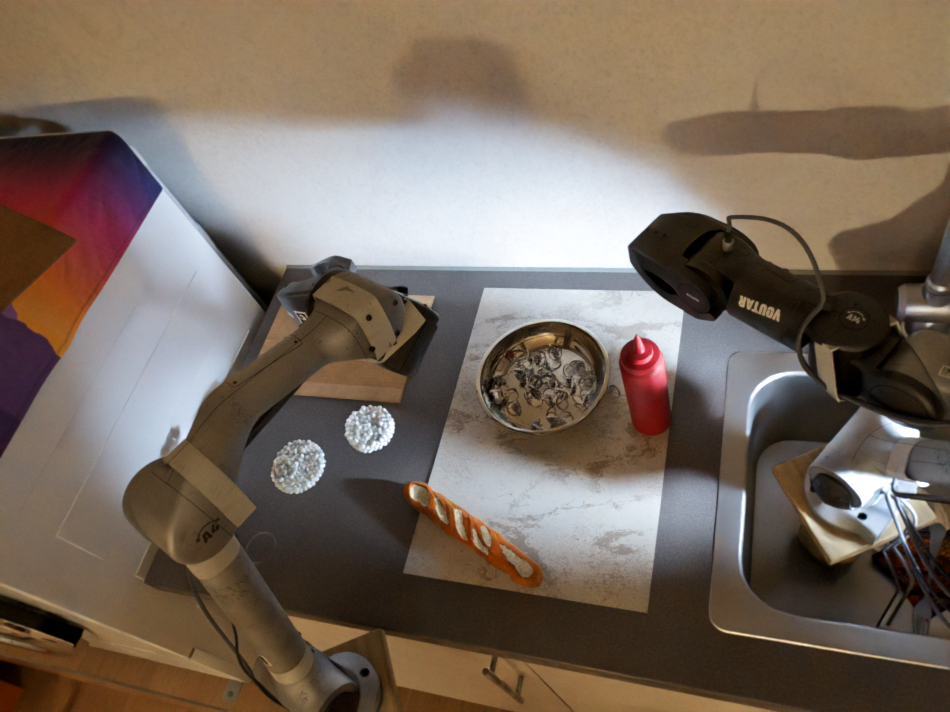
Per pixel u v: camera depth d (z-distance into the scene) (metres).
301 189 1.245
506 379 1.169
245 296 1.381
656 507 0.997
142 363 1.160
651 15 0.846
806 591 1.069
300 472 1.086
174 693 1.504
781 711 0.862
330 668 0.853
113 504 1.119
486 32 0.913
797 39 0.831
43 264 0.945
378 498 1.117
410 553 1.053
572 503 1.031
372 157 1.142
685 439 1.040
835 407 1.093
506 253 1.264
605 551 0.982
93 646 1.579
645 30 0.863
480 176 1.124
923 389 0.642
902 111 0.875
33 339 0.976
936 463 0.726
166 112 1.162
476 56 0.945
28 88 1.188
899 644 0.839
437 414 1.171
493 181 1.126
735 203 1.054
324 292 0.682
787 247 1.103
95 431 1.084
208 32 1.011
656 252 0.806
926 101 0.858
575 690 1.187
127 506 0.611
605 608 0.945
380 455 1.157
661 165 1.026
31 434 0.987
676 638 0.904
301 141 1.148
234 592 0.684
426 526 1.070
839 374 0.713
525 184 1.116
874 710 0.812
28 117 1.249
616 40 0.882
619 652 0.912
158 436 1.196
